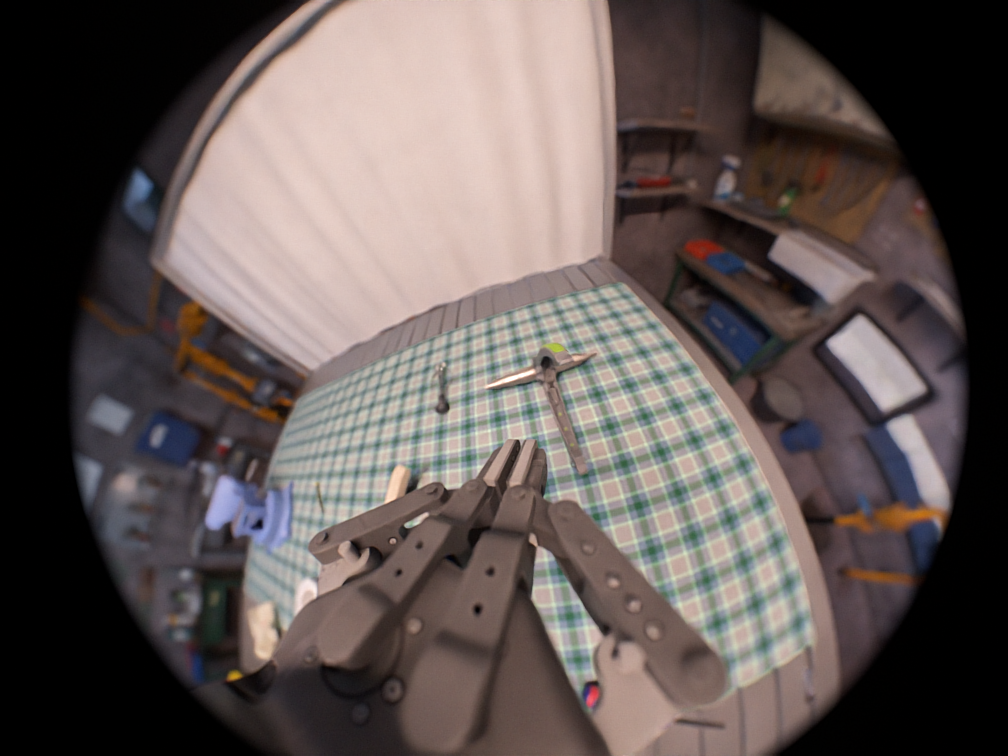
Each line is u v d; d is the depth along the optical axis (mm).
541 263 542
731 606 103
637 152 568
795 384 678
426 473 302
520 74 160
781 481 148
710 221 833
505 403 338
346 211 314
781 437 712
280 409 1628
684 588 136
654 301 381
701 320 1110
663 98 343
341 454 378
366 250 414
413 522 260
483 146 273
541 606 168
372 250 414
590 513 216
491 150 282
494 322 472
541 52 126
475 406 351
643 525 190
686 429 232
